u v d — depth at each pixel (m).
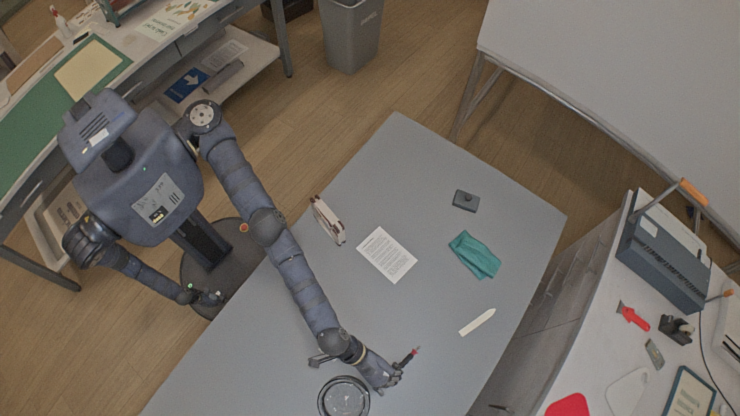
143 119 0.780
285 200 2.058
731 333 0.837
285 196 2.069
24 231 1.897
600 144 2.326
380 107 2.382
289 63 2.375
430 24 2.839
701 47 0.793
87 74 1.321
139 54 1.373
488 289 1.110
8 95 1.316
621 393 0.787
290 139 2.250
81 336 1.626
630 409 0.763
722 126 0.906
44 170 1.209
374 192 1.256
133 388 1.533
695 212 1.872
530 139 2.308
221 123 0.858
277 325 1.047
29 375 1.460
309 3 2.806
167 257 1.879
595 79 1.227
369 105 2.387
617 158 2.278
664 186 2.188
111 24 1.519
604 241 1.167
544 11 1.161
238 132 2.272
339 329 0.770
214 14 1.596
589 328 0.888
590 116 1.390
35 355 1.526
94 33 1.489
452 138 2.170
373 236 1.184
